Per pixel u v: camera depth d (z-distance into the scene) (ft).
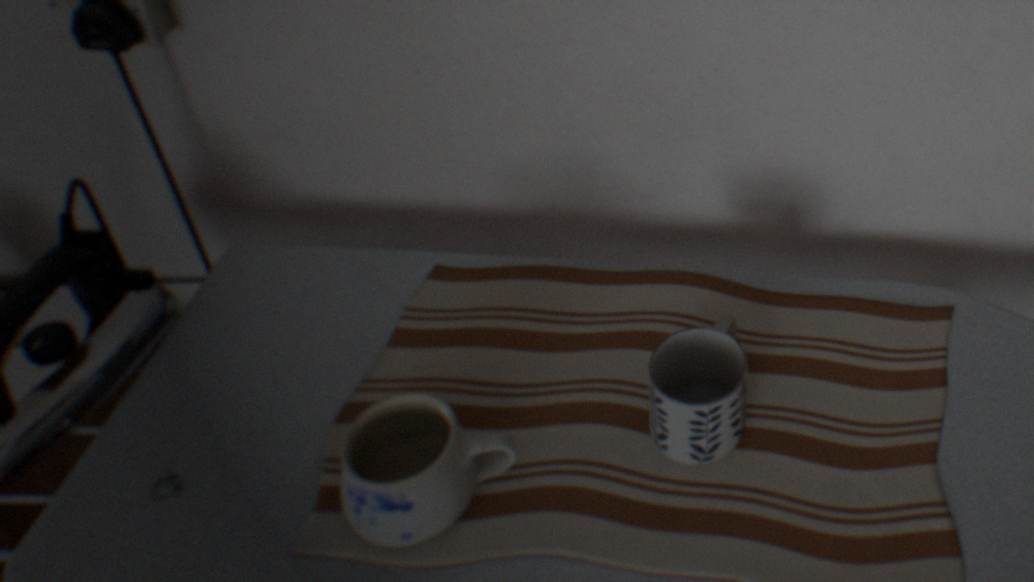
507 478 3.352
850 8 3.677
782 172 4.132
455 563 3.145
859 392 3.657
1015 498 3.397
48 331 3.536
